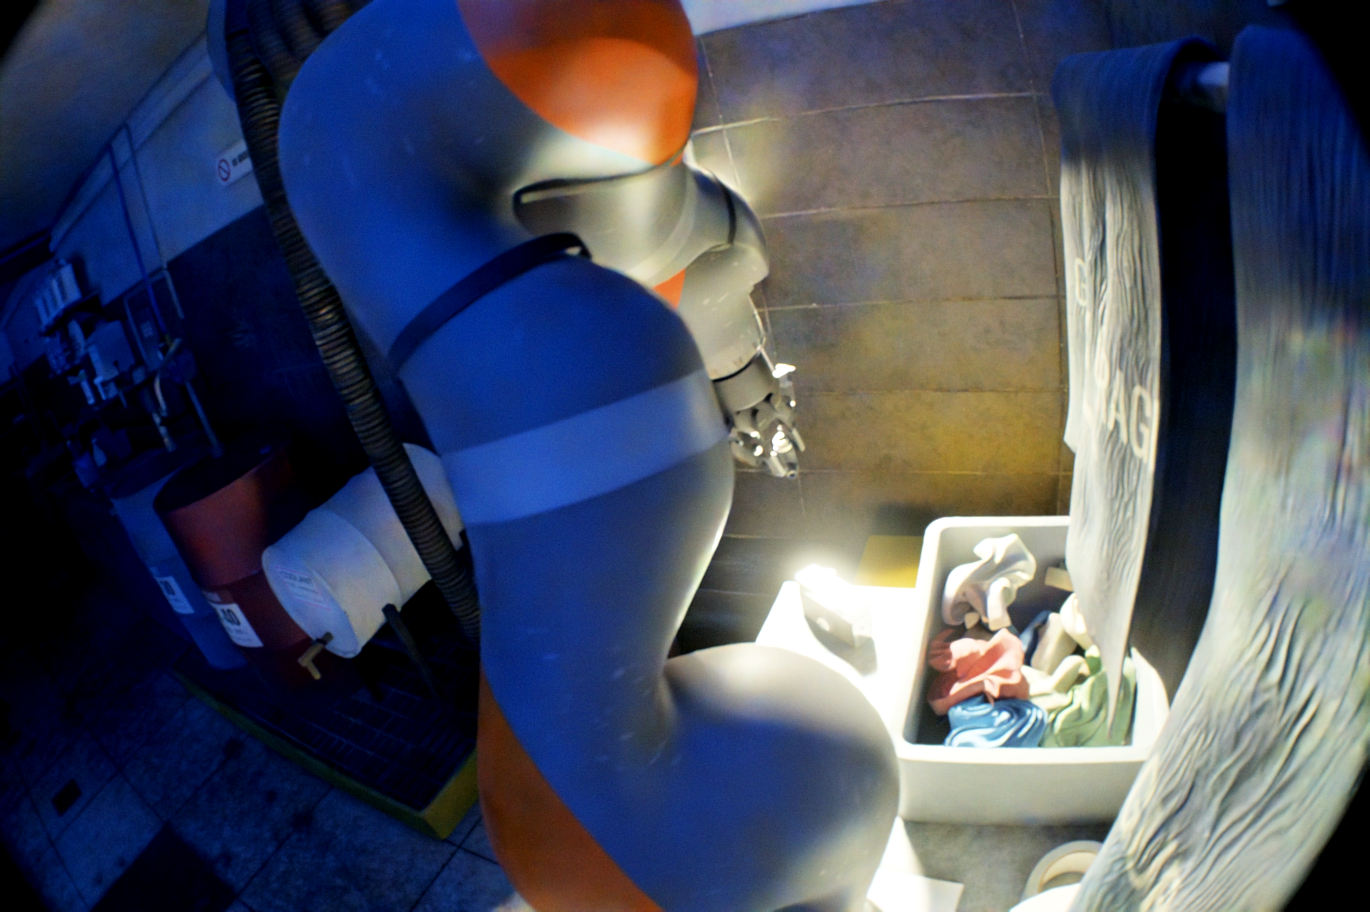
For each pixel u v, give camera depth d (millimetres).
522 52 256
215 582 1914
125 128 1982
